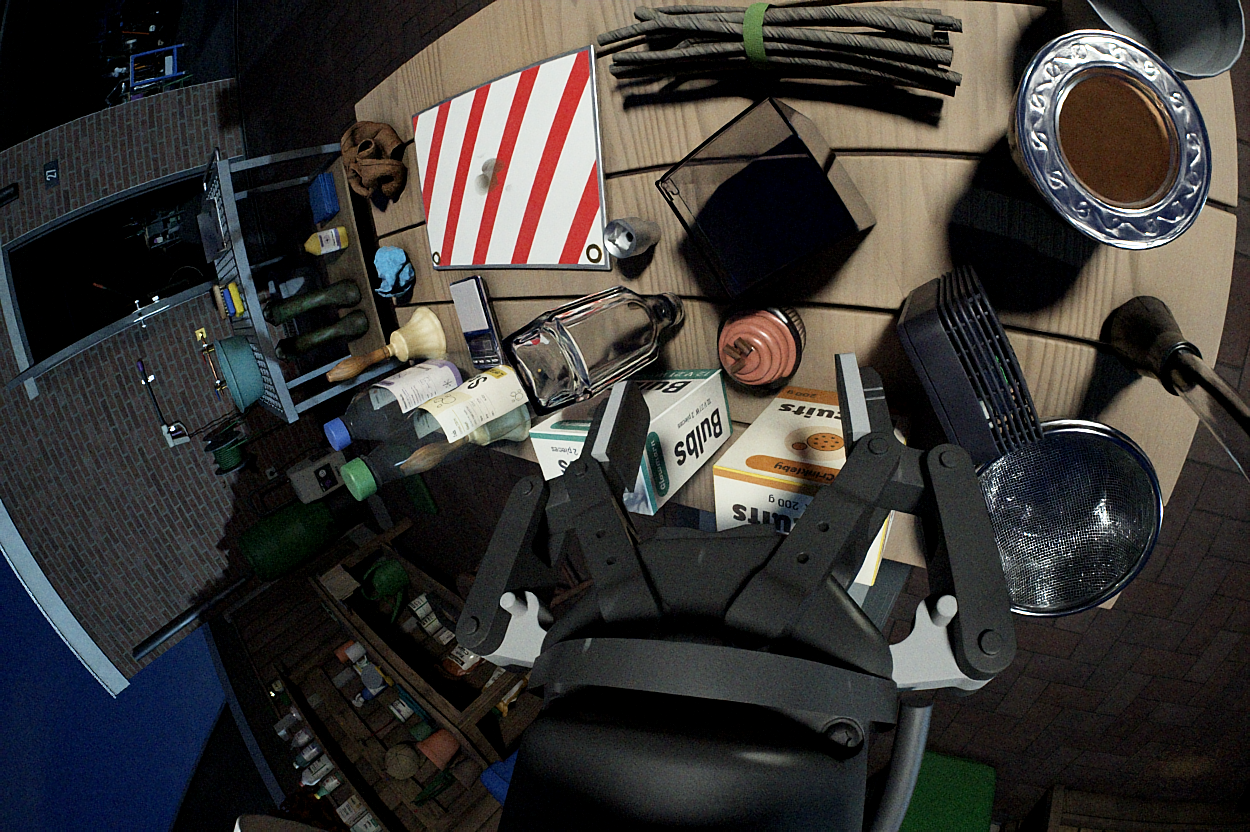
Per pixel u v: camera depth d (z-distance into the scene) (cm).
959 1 15.6
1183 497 54.7
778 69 24.3
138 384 213.1
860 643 8.5
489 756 172.7
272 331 297.9
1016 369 16.4
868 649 8.4
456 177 44.0
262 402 152.2
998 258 22.6
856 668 8.2
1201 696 56.1
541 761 7.0
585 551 11.8
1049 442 23.7
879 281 28.0
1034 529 26.5
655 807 5.6
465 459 204.4
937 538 11.0
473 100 37.8
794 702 6.7
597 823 5.6
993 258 22.8
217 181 94.9
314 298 151.1
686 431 34.3
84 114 383.7
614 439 15.2
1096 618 75.7
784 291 32.2
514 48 33.2
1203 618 54.8
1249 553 43.8
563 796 6.2
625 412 16.3
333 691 221.6
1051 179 12.6
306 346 153.2
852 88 22.6
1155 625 64.8
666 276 37.2
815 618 9.3
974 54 17.1
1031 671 91.7
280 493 325.2
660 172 32.9
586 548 11.9
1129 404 20.4
